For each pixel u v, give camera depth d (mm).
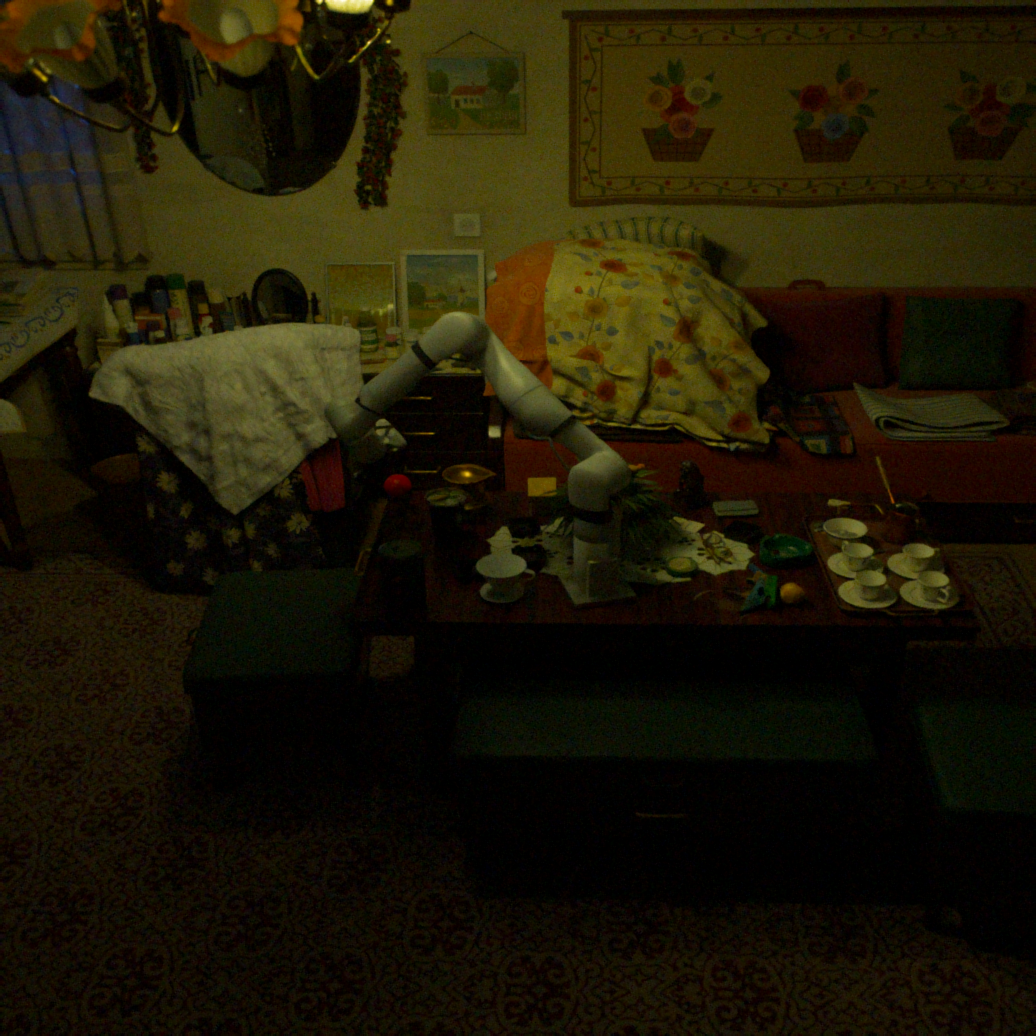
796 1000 2155
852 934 2290
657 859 2474
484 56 3448
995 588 3419
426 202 3725
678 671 2426
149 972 2229
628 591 2375
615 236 3540
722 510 2679
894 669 2389
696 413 3340
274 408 3037
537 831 2553
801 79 3463
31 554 3670
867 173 3619
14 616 3351
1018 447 3401
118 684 3053
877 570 2364
